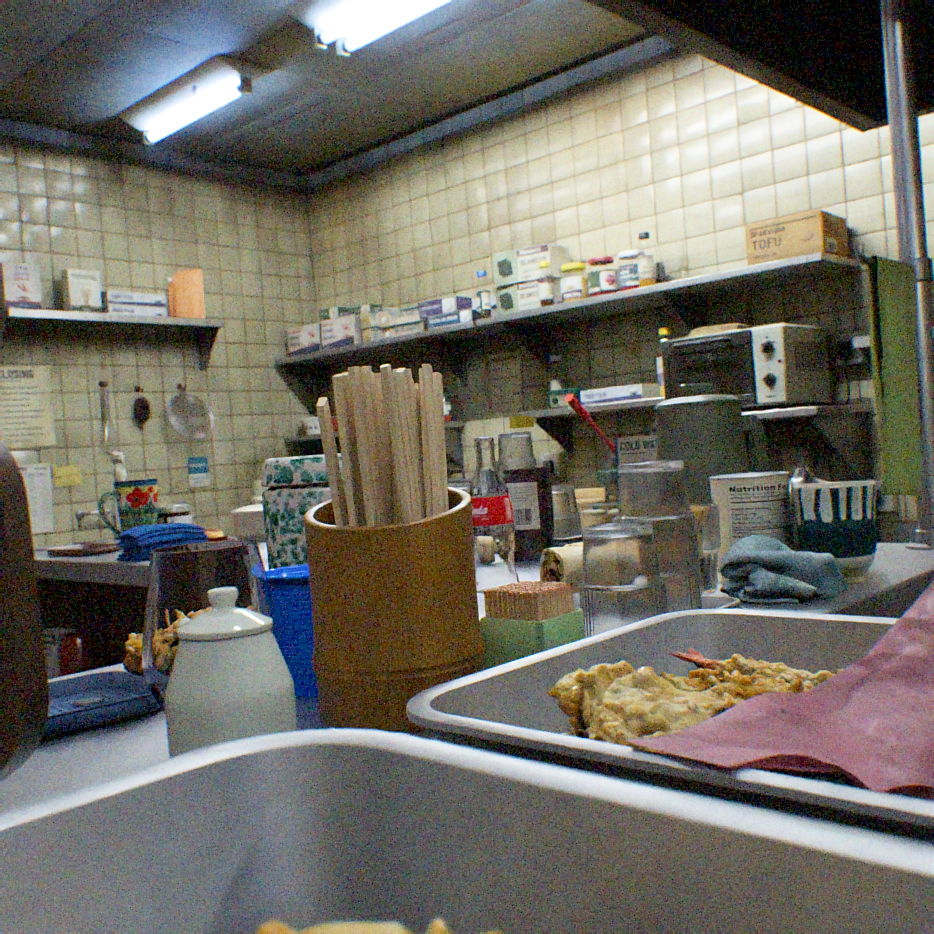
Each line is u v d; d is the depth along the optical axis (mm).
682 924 205
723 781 345
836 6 2035
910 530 2629
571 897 224
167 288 3818
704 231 3029
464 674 581
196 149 3879
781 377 2541
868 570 1052
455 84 3395
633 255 3056
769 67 1701
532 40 3075
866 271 2701
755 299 2927
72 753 572
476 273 3373
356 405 554
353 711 571
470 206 3683
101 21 2734
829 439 2548
